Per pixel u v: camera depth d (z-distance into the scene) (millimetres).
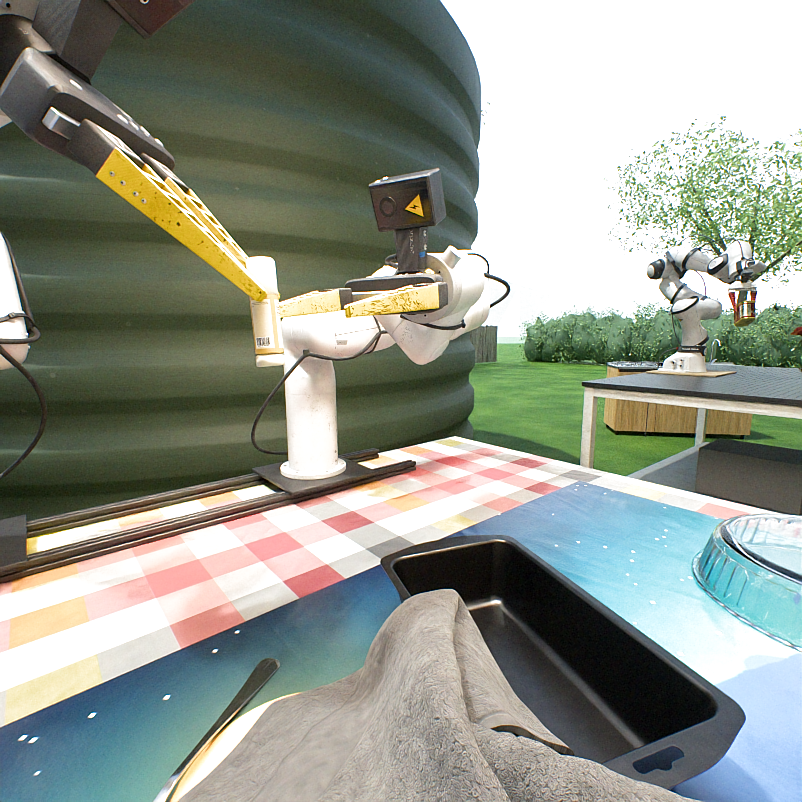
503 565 482
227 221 1386
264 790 266
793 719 342
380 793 237
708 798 285
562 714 342
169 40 1281
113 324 1356
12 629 451
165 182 290
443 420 2126
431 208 428
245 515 713
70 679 385
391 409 1860
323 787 257
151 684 376
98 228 1302
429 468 960
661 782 228
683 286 2460
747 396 1600
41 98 231
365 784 253
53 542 635
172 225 259
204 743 312
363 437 1739
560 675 380
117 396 1369
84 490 1416
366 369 1710
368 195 1664
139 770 304
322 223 1528
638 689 326
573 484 853
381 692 310
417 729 243
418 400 1997
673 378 2185
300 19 1436
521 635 429
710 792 288
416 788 228
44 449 1371
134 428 1425
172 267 1378
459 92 2038
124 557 589
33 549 615
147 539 626
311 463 821
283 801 254
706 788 291
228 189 1388
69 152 259
